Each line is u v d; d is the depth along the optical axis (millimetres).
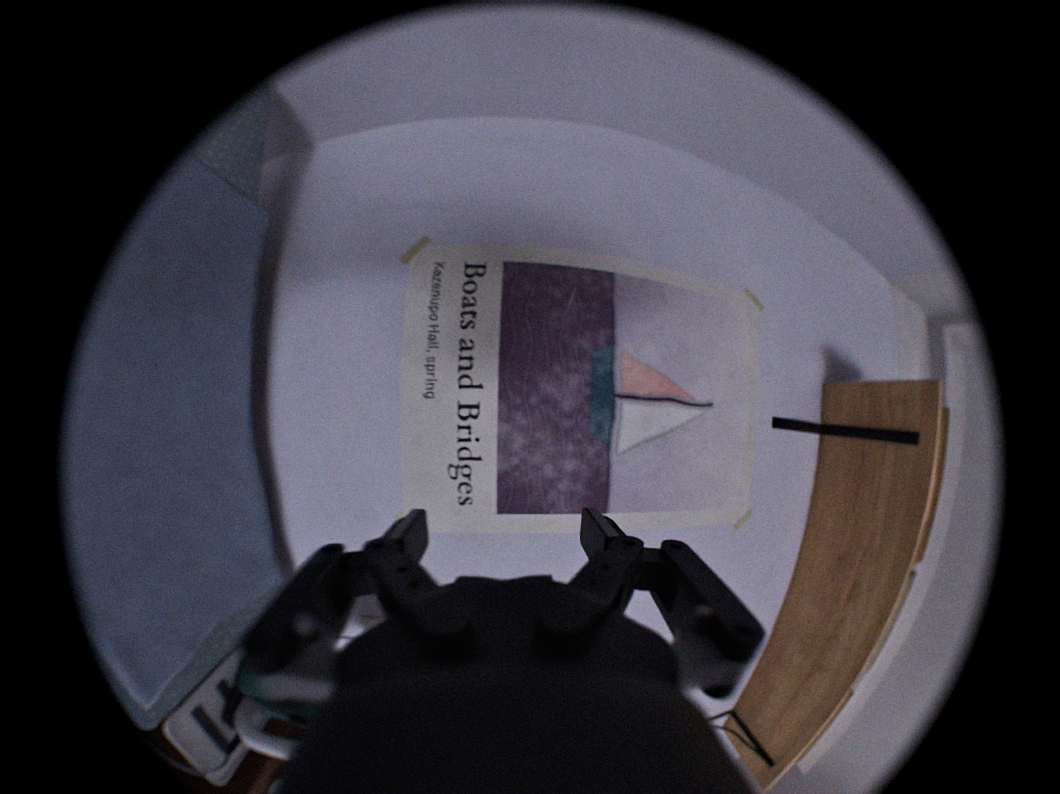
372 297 391
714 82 175
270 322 372
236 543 307
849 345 485
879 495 353
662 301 433
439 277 396
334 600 89
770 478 518
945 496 414
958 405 346
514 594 77
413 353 415
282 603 59
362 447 433
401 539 106
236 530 310
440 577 485
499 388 437
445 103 282
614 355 444
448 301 405
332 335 394
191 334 203
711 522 517
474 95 271
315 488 436
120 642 88
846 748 528
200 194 129
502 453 456
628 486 485
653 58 163
